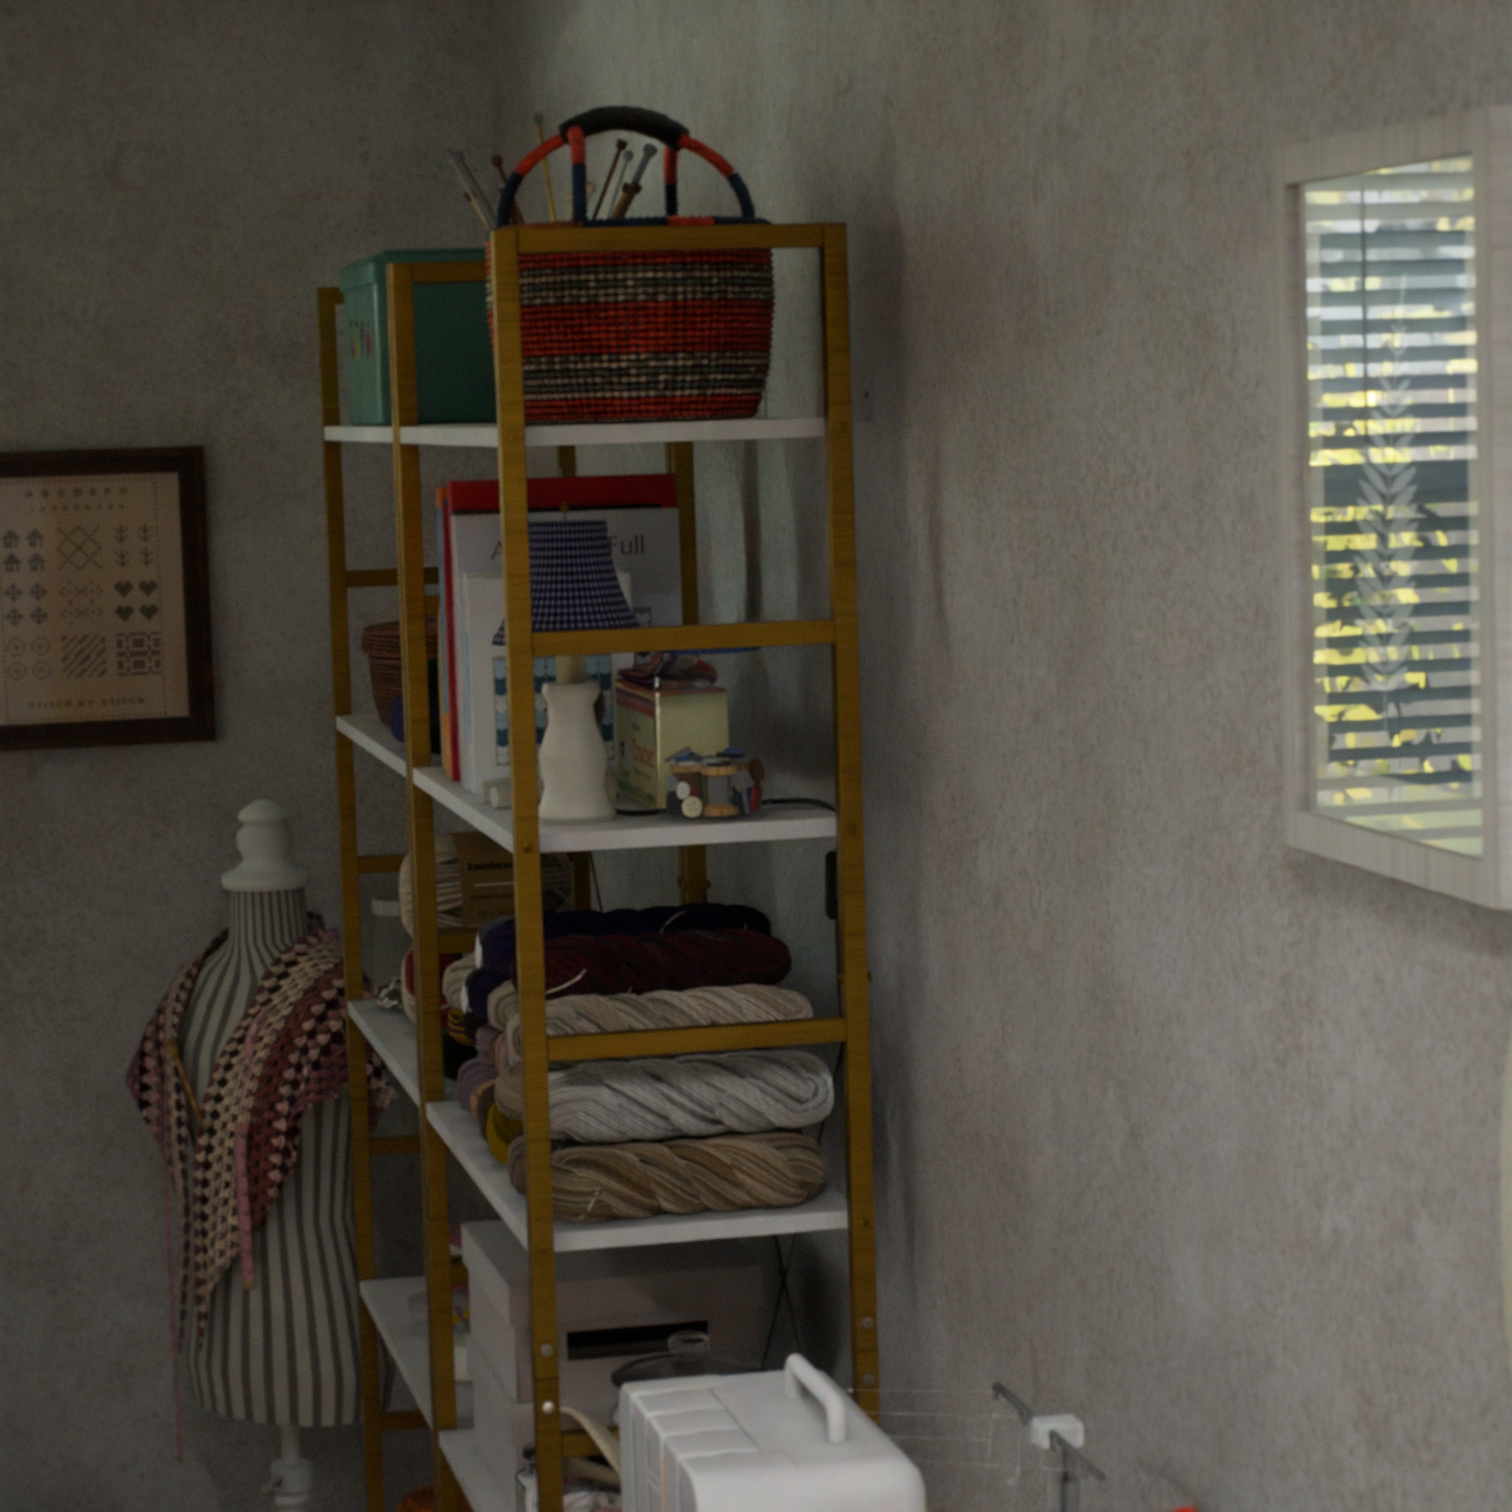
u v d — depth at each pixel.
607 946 3.320
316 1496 5.428
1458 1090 2.115
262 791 5.325
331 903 5.360
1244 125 2.372
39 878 5.268
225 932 4.989
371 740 4.137
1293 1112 2.375
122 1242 5.336
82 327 5.217
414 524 3.780
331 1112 4.836
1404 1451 2.221
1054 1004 2.870
